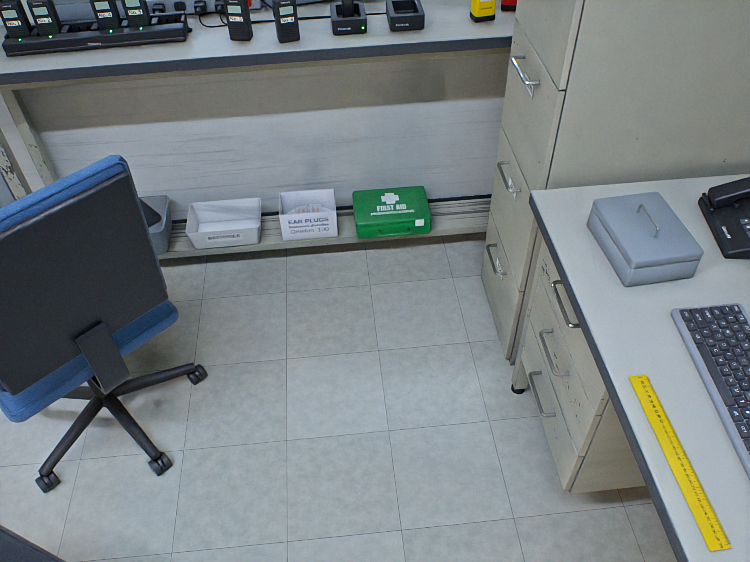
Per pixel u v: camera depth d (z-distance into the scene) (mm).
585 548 1667
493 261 1988
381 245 2501
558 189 1516
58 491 1820
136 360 2141
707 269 1319
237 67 1797
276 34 1796
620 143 1494
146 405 2016
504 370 2071
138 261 1419
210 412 1991
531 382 1650
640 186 1515
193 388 2056
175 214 2475
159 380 1977
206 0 1875
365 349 2147
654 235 1288
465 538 1696
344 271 2407
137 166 2305
